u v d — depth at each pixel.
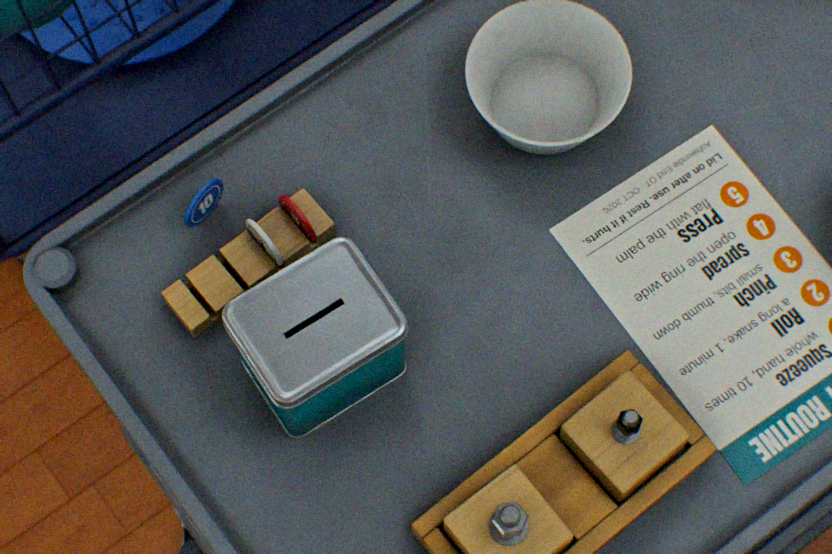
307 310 1.004
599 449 1.018
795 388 1.073
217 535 1.032
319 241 1.108
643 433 1.021
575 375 1.079
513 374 1.080
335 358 0.993
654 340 1.086
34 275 1.095
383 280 1.104
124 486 1.937
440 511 1.026
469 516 1.004
